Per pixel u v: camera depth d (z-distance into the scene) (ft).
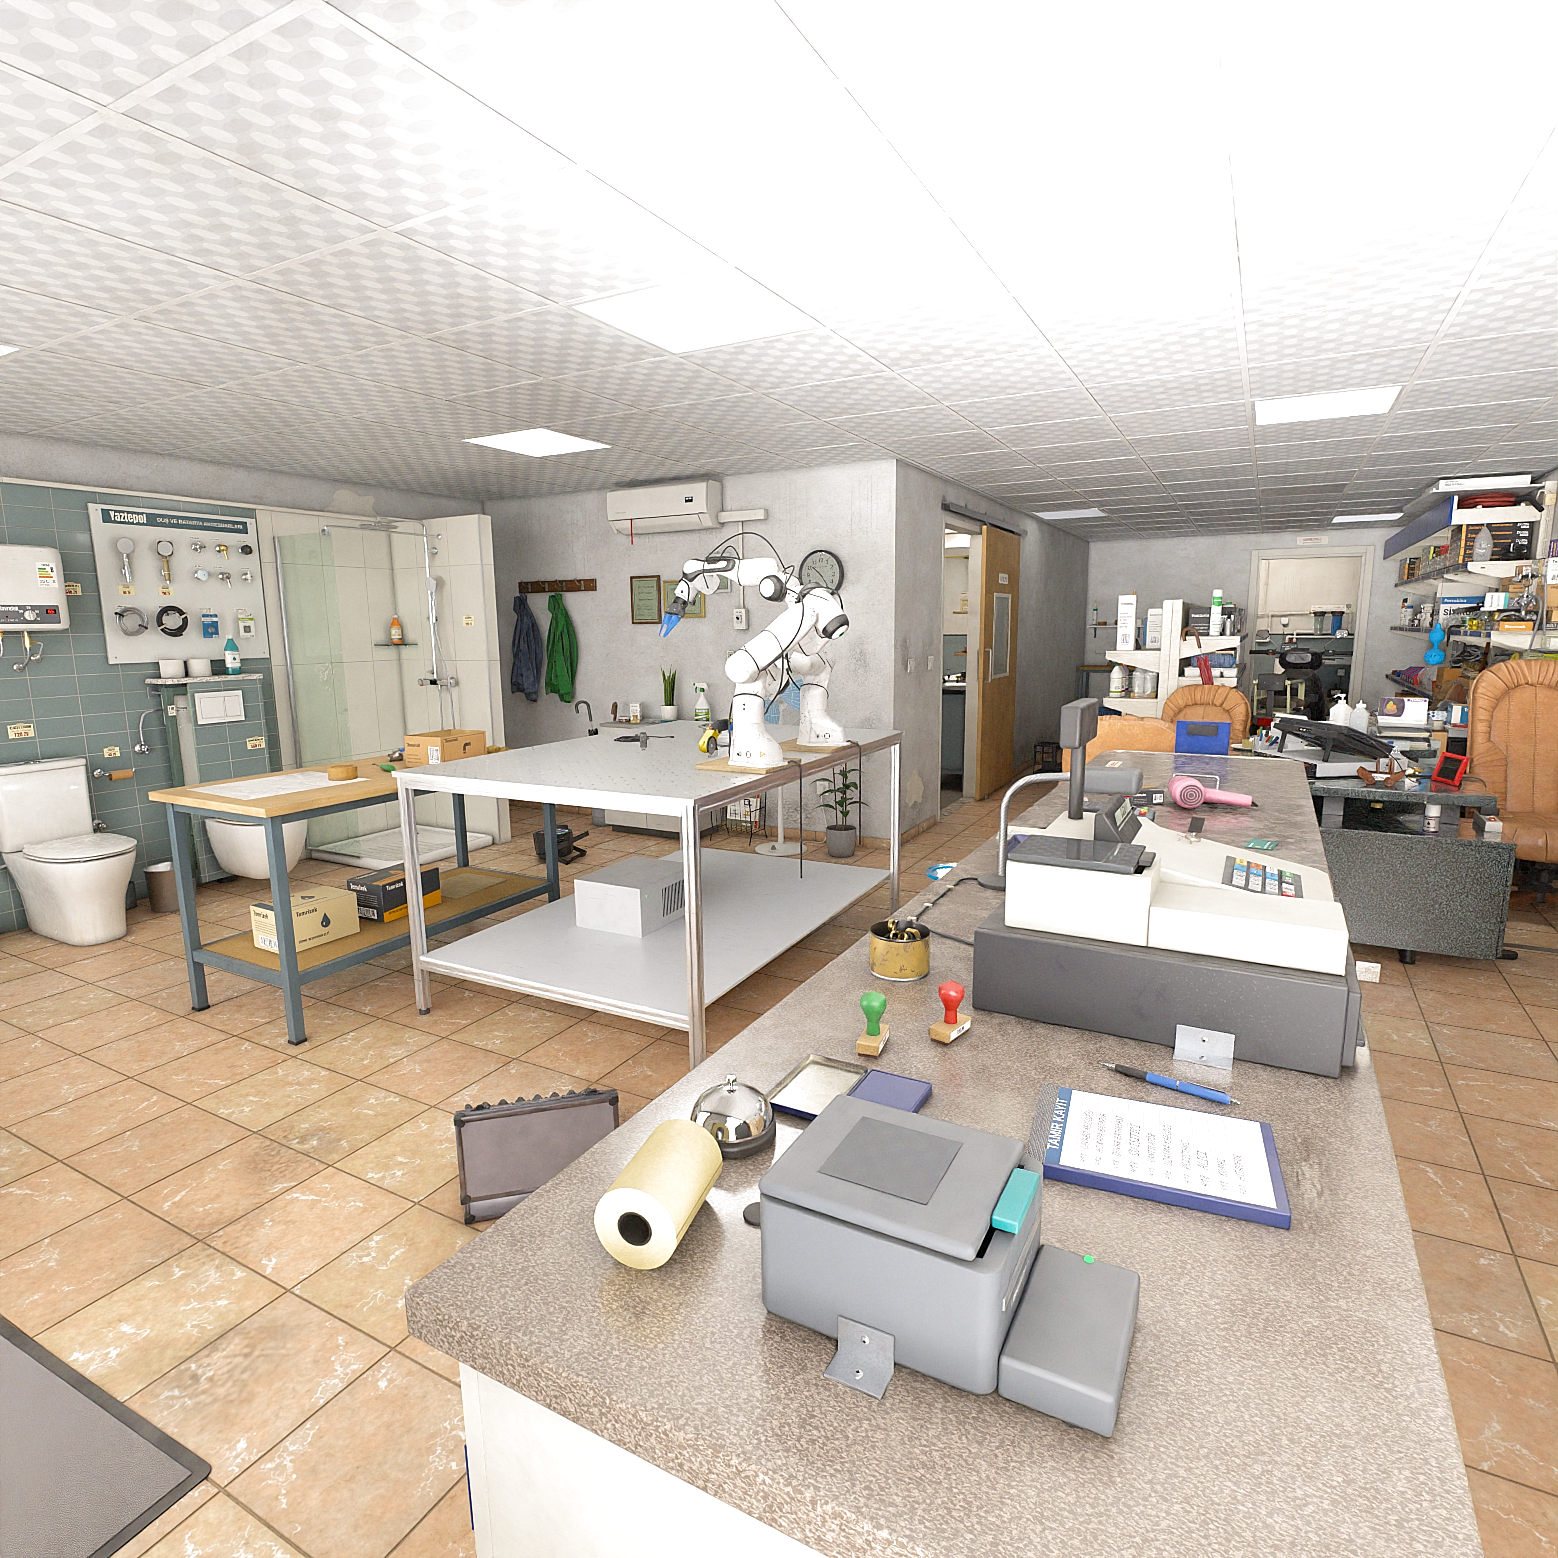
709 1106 2.730
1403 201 6.696
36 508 13.769
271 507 16.995
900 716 18.290
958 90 5.273
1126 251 7.598
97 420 13.186
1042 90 5.277
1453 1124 8.177
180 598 15.666
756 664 9.850
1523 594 16.704
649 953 10.641
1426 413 13.636
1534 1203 7.044
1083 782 4.389
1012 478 19.614
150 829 15.563
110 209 6.601
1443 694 19.500
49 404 12.201
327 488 18.569
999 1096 3.028
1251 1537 1.549
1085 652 35.994
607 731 19.794
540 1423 2.087
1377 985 11.325
